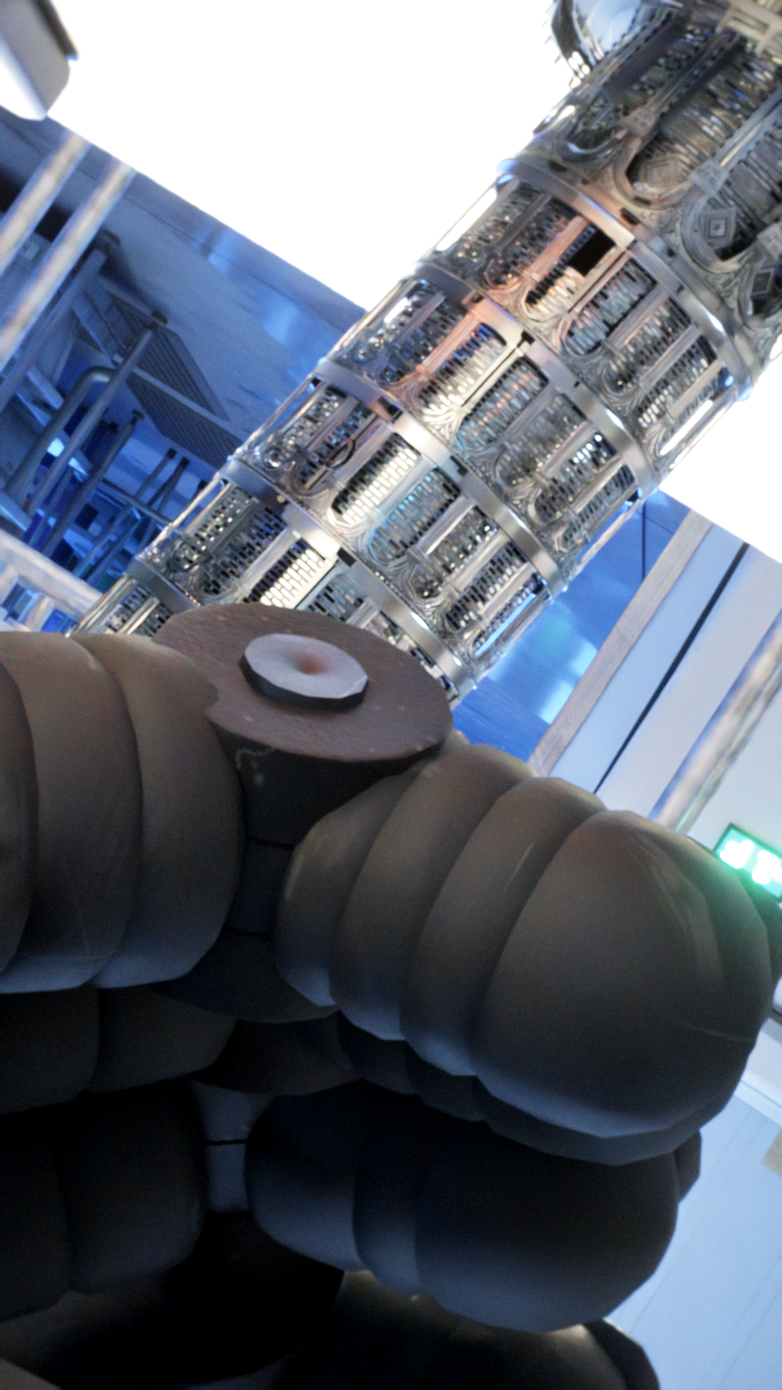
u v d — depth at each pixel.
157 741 0.098
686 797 2.029
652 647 3.229
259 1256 0.135
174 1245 0.131
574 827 0.101
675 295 0.196
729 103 0.199
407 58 0.266
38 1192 0.127
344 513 0.196
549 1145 0.116
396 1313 0.138
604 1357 0.136
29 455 7.198
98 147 4.921
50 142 5.144
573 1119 0.100
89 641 0.103
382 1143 0.127
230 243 4.994
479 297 0.197
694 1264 3.098
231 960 0.103
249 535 0.197
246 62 0.302
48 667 0.099
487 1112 0.116
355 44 0.272
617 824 0.101
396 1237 0.127
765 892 0.105
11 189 5.871
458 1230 0.125
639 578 5.594
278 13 0.278
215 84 0.319
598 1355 0.136
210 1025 0.117
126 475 9.916
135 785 0.098
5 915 0.096
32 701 0.097
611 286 0.197
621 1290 0.127
